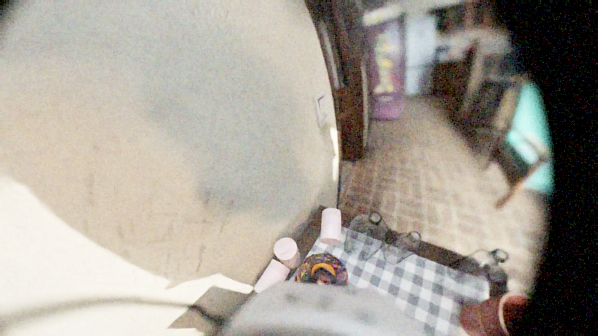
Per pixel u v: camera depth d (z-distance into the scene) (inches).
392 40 32.99
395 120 61.85
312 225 13.19
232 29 4.25
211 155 5.59
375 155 52.21
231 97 5.43
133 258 4.09
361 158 55.57
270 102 6.97
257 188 7.90
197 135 4.97
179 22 2.93
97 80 2.17
